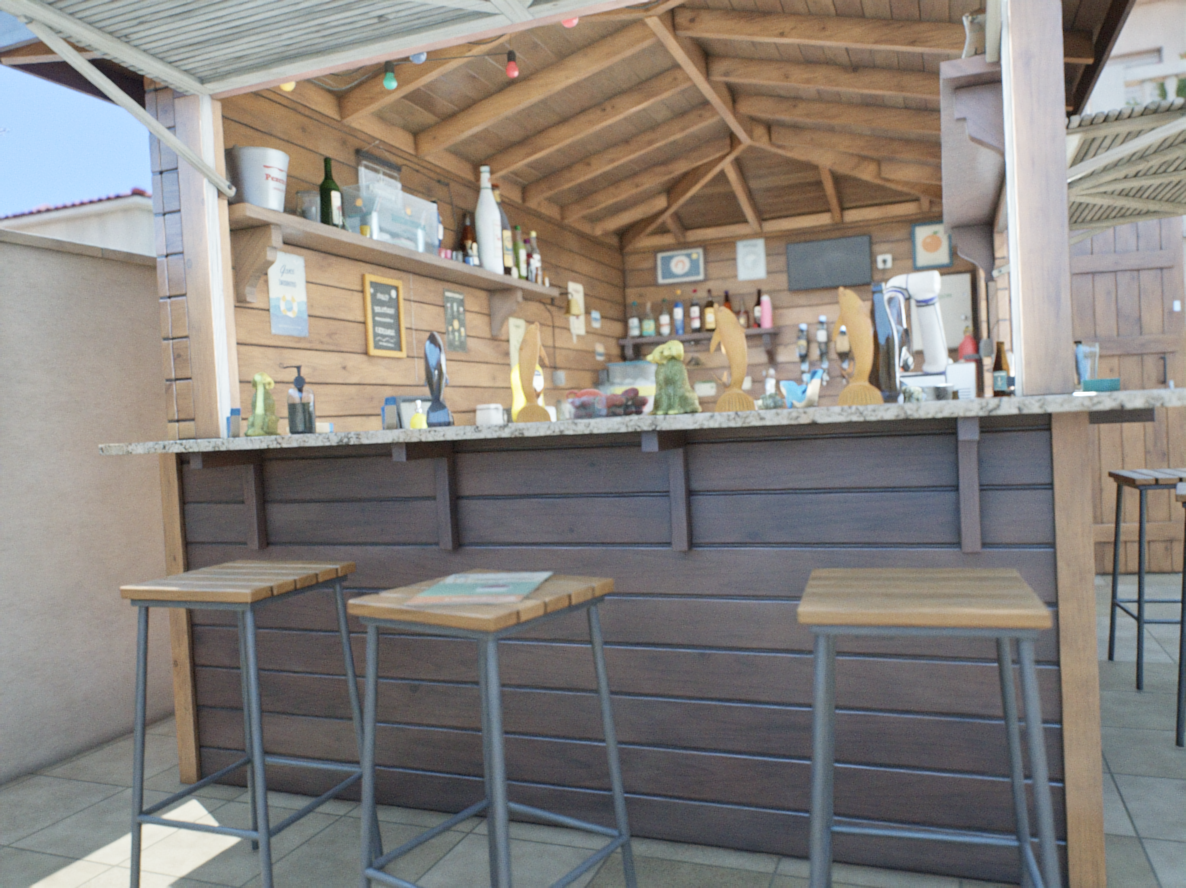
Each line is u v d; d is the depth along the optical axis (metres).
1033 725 1.338
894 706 2.063
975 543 1.947
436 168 4.312
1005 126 1.942
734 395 2.048
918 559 2.030
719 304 6.533
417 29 2.321
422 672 2.518
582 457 2.314
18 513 2.992
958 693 2.012
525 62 3.800
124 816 2.607
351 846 2.345
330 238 3.258
